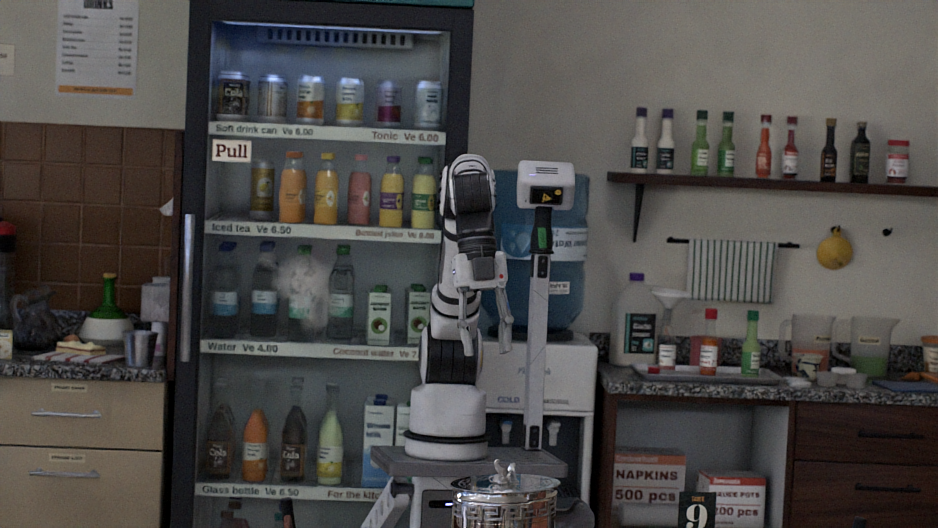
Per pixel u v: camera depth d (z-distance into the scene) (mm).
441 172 3717
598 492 5197
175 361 4876
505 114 5458
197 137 4783
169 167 5420
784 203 5508
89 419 4854
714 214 5502
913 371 5529
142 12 5396
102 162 5411
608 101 5468
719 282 5463
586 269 5497
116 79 5403
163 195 5425
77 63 5395
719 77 5476
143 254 5433
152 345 4858
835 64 5488
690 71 5472
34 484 4859
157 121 5418
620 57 5461
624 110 5471
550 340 5204
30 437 4850
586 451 5169
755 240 5512
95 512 4870
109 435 4858
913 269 5537
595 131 5472
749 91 5483
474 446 3923
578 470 5261
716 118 5484
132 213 5424
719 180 5325
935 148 5516
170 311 4856
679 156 5487
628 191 5487
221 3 4764
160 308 4934
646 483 5312
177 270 4850
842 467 5072
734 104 5483
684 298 5112
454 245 3752
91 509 4869
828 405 5059
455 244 3750
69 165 5408
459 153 4813
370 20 4782
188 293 4748
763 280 5465
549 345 5145
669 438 5522
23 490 4859
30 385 4842
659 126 5479
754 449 5471
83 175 5411
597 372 5263
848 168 5509
